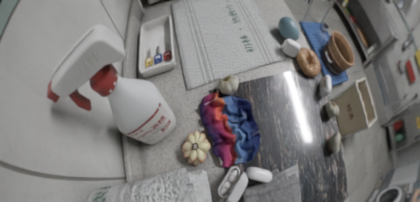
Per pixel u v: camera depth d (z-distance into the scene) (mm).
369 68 1298
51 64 92
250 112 319
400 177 542
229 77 327
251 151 308
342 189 279
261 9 438
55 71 74
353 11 1567
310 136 323
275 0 458
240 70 365
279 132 327
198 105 345
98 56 99
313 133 325
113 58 114
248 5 435
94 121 186
